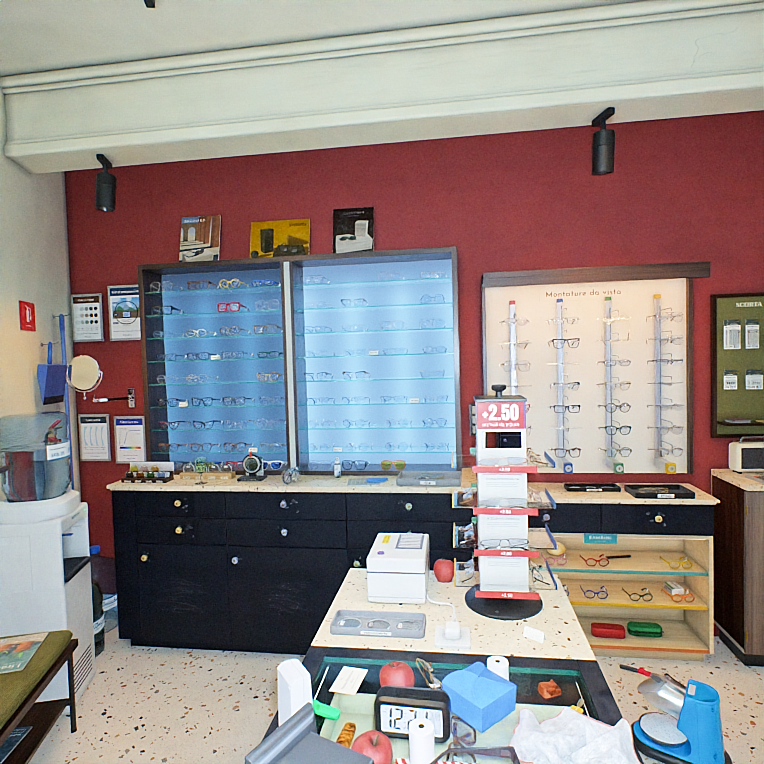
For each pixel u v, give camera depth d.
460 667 1.121
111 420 3.220
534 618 1.305
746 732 2.071
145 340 2.924
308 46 2.283
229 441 3.079
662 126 2.708
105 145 2.455
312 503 2.592
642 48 2.135
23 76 2.480
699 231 2.704
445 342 2.877
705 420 2.738
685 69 2.115
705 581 2.526
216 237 3.043
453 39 2.219
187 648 2.796
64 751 2.070
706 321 2.717
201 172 3.071
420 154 2.888
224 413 3.076
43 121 2.524
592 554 2.760
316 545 2.598
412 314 2.896
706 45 2.101
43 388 2.727
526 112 2.236
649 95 2.116
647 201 2.733
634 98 2.132
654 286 2.729
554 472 2.841
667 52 2.122
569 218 2.792
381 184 2.925
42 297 2.860
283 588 2.632
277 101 2.358
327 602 2.602
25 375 2.652
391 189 2.919
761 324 2.661
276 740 0.597
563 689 1.113
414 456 2.928
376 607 1.386
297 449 2.824
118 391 3.205
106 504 3.248
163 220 3.117
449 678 0.983
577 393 2.806
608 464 2.745
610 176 2.754
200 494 2.674
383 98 2.291
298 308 2.877
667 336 2.730
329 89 2.323
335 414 2.982
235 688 2.442
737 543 2.492
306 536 2.603
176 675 2.558
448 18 2.174
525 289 2.822
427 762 0.833
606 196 2.761
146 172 3.119
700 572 2.500
